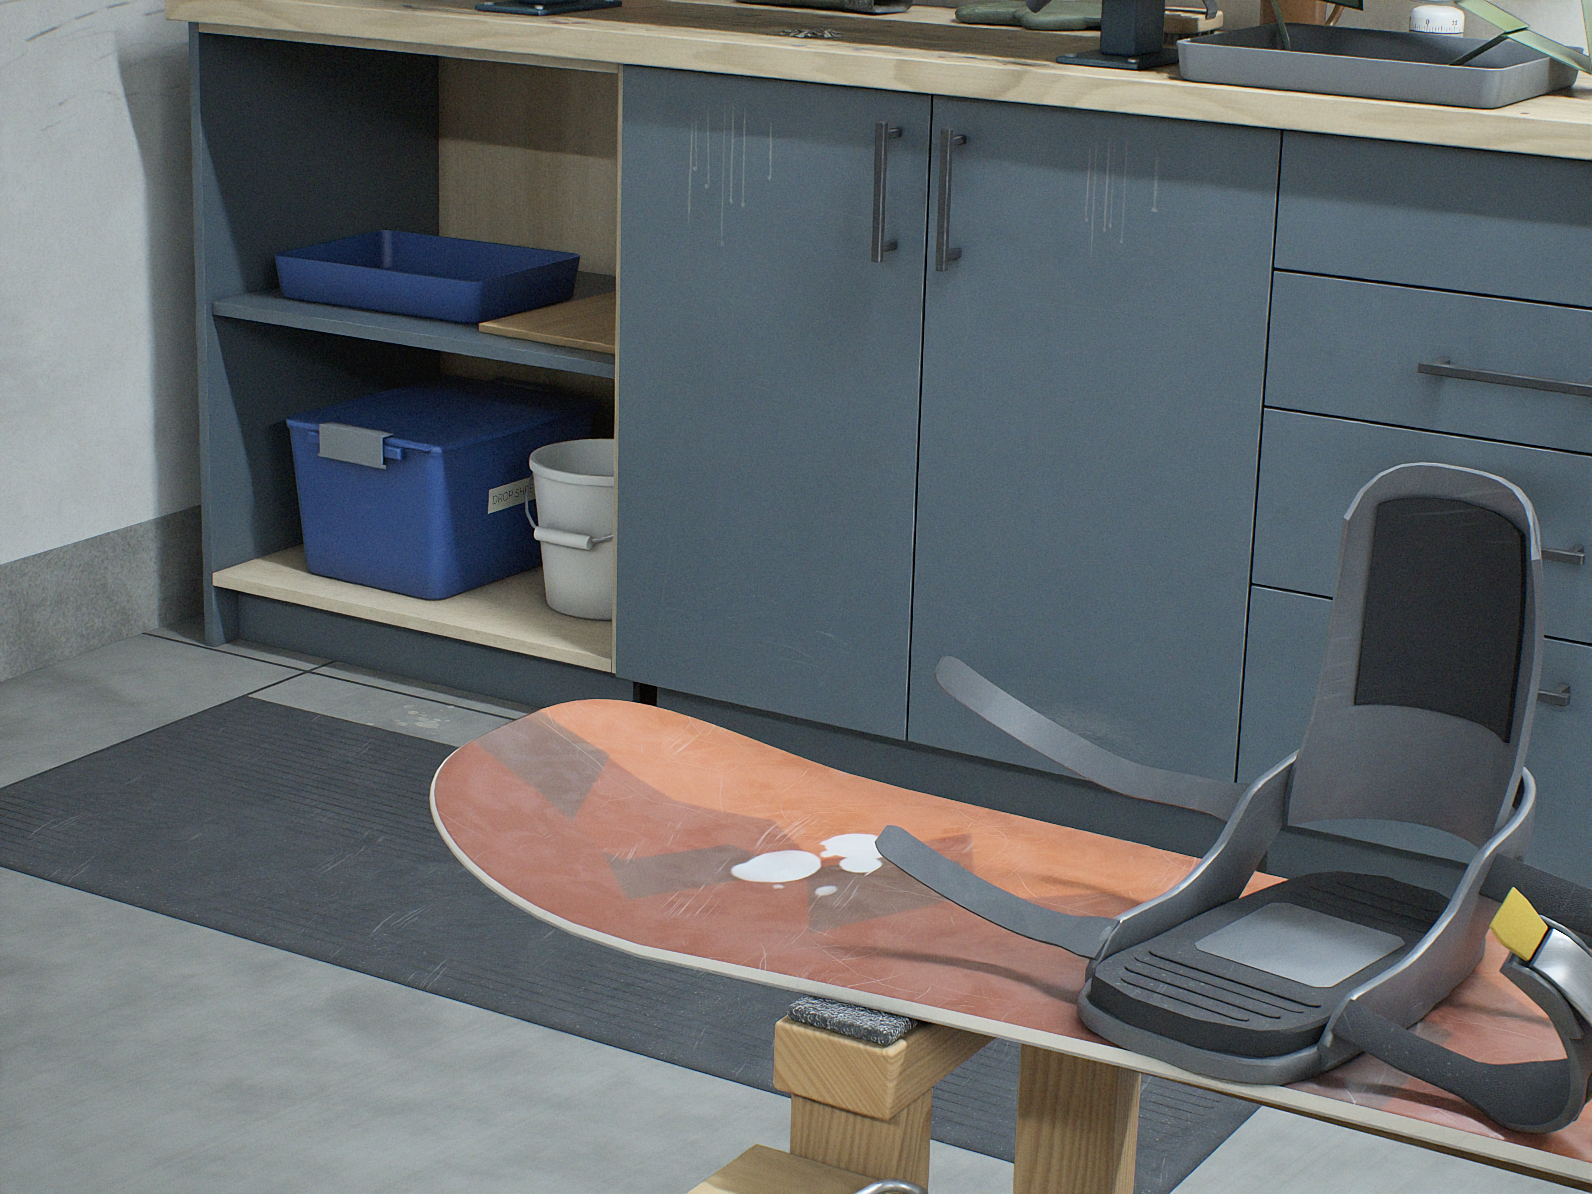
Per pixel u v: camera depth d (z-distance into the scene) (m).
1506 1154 1.369
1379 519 1.590
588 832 1.698
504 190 4.374
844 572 3.583
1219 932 1.541
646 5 3.857
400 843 3.466
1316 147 3.157
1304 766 1.616
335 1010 3.032
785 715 3.760
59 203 3.951
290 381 4.218
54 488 4.032
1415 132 3.071
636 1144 2.768
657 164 3.589
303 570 4.167
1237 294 3.241
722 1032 2.996
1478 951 1.557
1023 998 1.512
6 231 3.877
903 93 3.396
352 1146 2.748
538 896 1.618
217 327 4.067
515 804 1.704
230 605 4.188
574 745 1.782
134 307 4.106
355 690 4.012
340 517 4.084
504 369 4.448
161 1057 2.915
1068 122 3.298
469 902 3.302
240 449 4.151
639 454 3.699
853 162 3.449
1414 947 1.530
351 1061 2.919
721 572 3.675
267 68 4.065
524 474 4.127
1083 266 3.328
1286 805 1.618
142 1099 2.827
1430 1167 2.765
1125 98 3.229
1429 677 1.604
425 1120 2.802
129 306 4.098
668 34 3.522
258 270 4.120
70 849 3.418
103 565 4.137
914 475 3.502
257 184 4.088
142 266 4.106
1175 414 3.311
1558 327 3.066
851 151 3.447
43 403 3.988
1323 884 1.610
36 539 4.019
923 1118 1.540
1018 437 3.420
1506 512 1.547
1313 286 3.194
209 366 4.067
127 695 3.965
